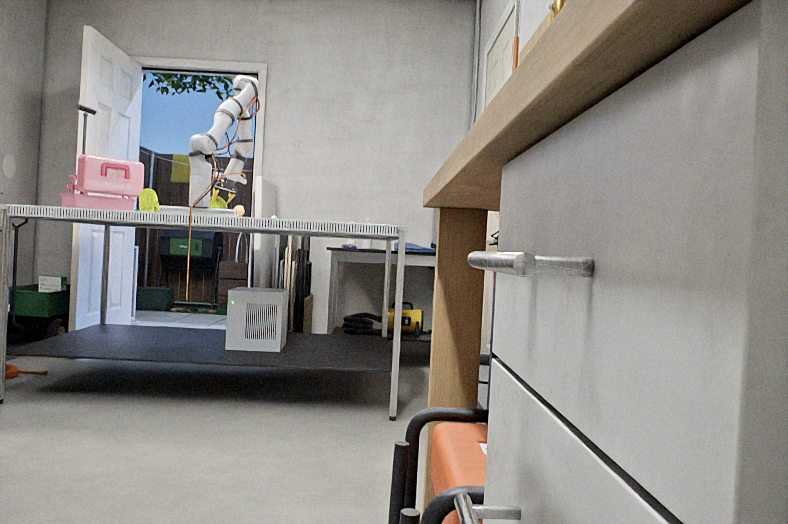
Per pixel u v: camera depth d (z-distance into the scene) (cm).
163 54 509.9
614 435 30.2
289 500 209.1
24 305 432.7
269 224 306.0
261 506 203.0
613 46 27.2
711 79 22.8
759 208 19.9
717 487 21.0
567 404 37.7
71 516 187.6
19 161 480.6
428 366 469.8
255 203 450.0
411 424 118.1
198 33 510.3
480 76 472.2
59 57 508.1
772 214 19.9
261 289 371.2
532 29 308.0
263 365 313.7
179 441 264.0
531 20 311.1
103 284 429.0
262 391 362.1
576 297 37.1
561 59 32.2
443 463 97.1
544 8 285.9
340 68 513.1
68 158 509.1
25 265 496.7
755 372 20.0
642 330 27.7
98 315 453.4
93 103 427.7
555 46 33.5
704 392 22.2
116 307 485.9
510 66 358.7
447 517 87.5
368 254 456.0
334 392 369.3
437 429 112.5
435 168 515.6
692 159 24.0
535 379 45.4
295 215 513.6
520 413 49.4
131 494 206.5
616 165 31.8
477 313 128.5
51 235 509.4
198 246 764.6
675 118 25.6
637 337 28.2
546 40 35.5
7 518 183.5
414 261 456.8
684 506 23.2
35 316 433.6
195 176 308.1
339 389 377.9
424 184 515.6
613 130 32.5
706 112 23.1
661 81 27.0
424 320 516.7
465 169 69.5
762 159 19.9
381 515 201.1
